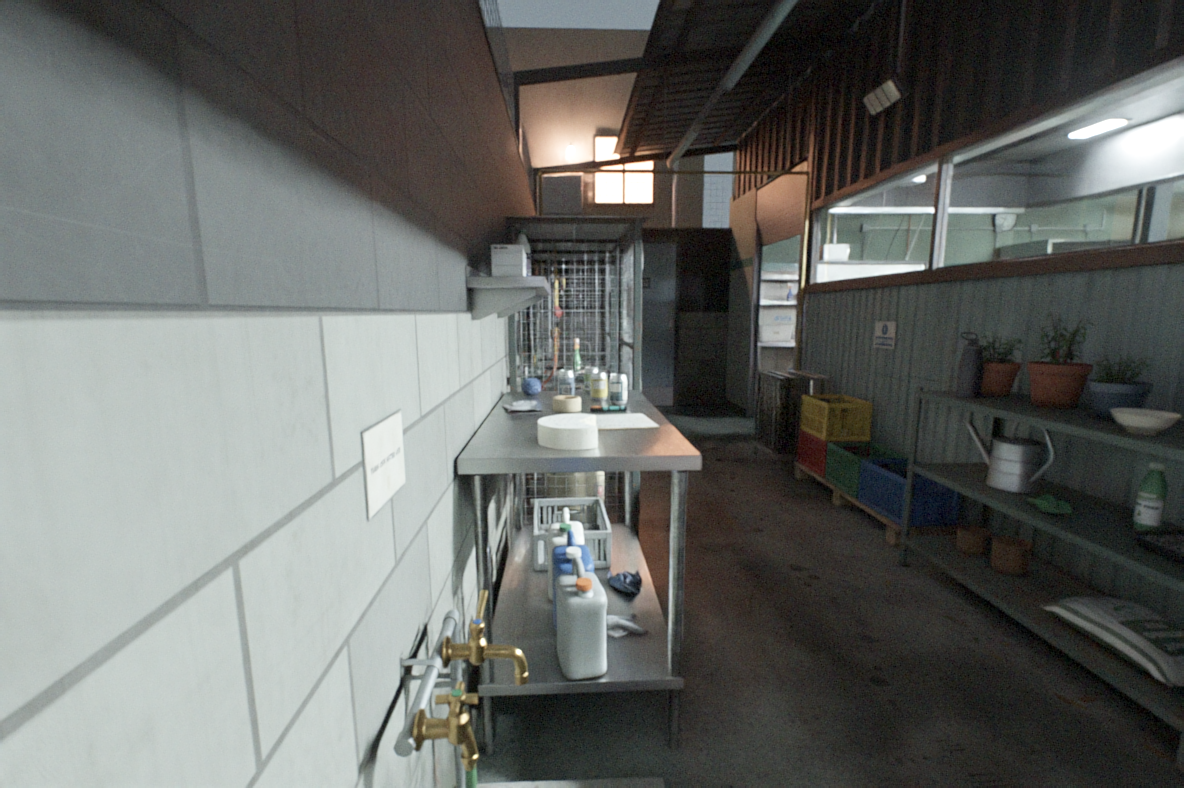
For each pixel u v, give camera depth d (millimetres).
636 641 1658
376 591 787
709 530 3060
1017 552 2209
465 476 1499
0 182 267
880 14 3612
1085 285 2184
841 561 2673
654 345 6923
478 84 1821
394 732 861
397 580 886
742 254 6360
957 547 2469
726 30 3731
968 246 6926
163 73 377
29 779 278
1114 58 2091
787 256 6843
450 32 1366
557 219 2473
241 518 462
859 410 3731
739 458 4562
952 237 6898
